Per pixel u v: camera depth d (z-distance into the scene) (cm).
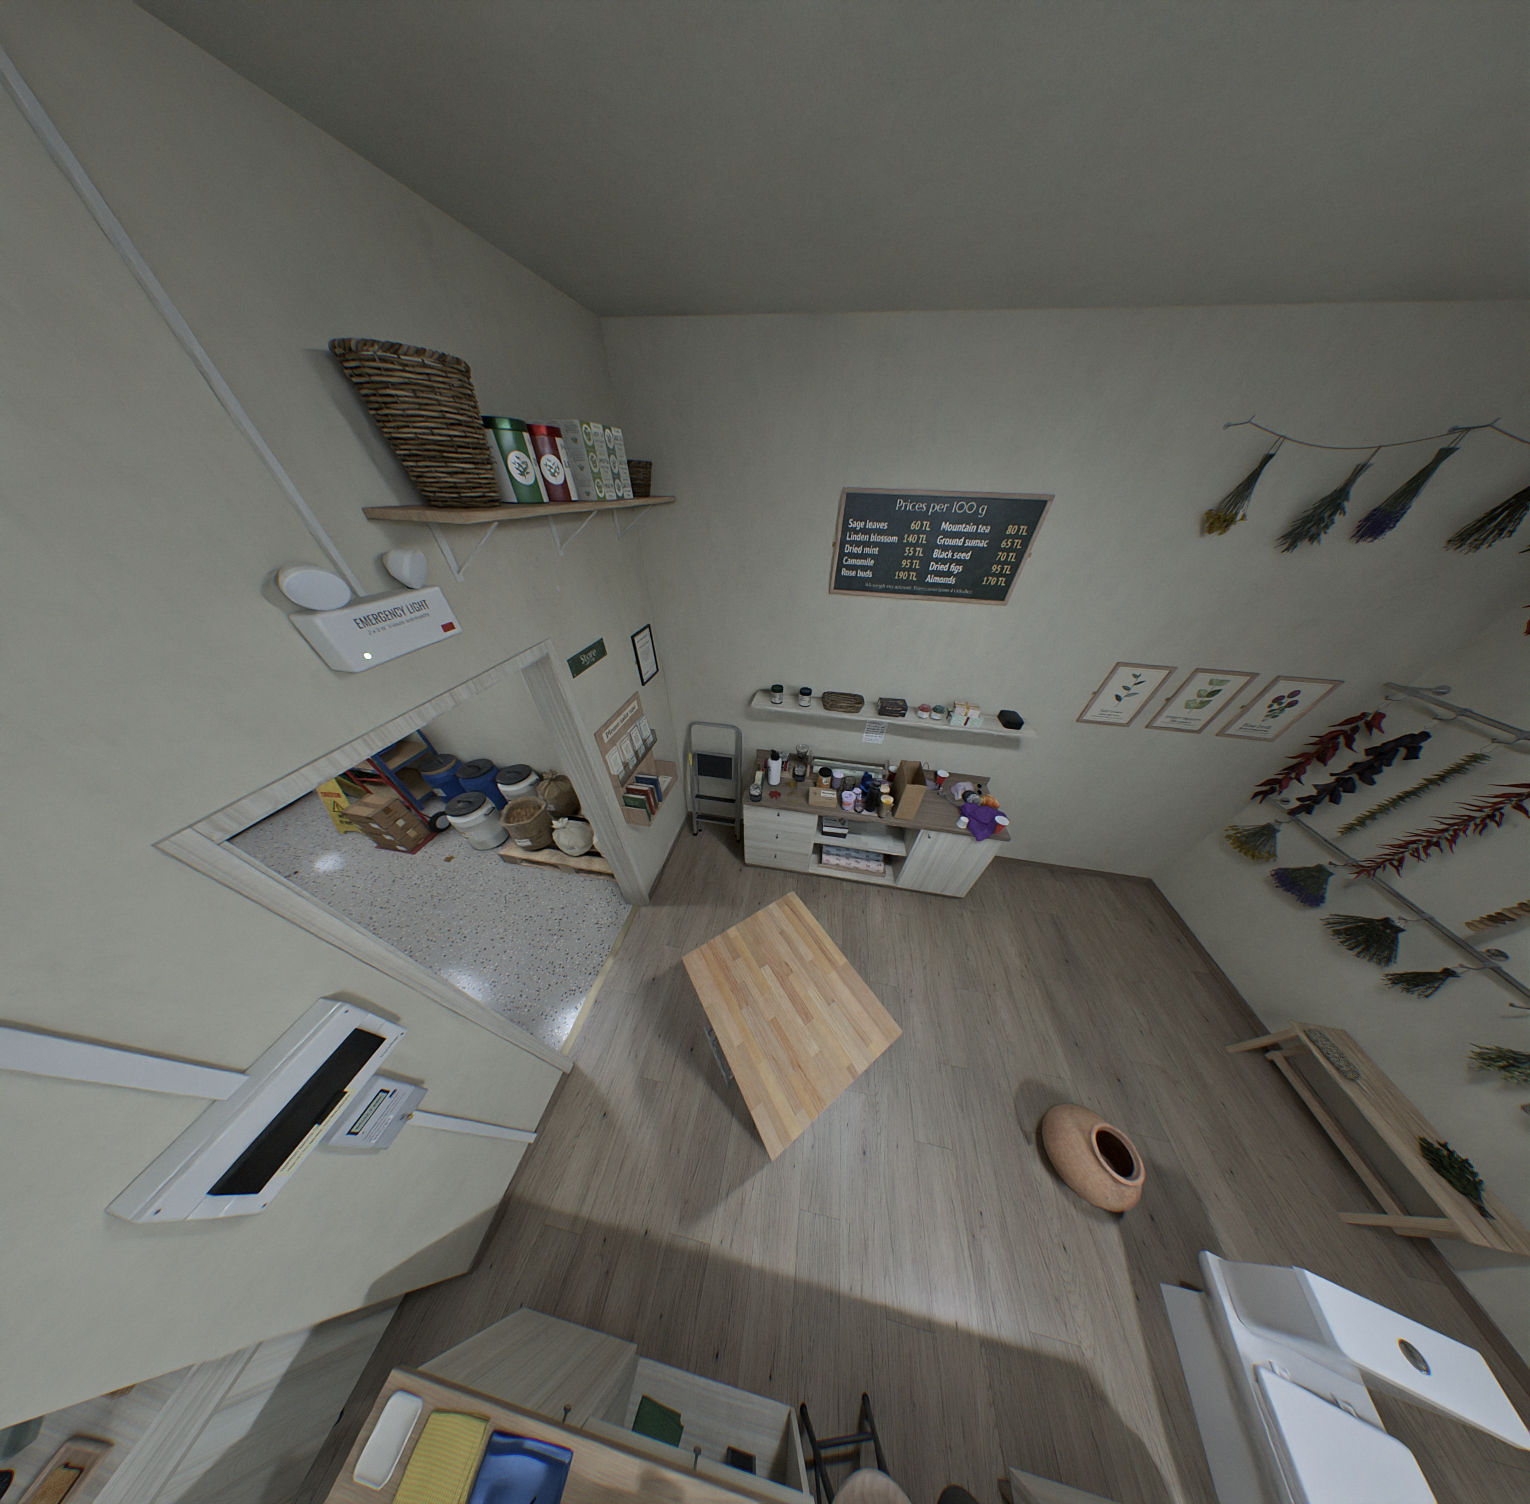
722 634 228.2
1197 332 126.8
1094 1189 154.3
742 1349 137.5
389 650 85.8
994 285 115.3
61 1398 60.2
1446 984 162.6
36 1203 55.9
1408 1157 152.0
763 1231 159.3
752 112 63.7
